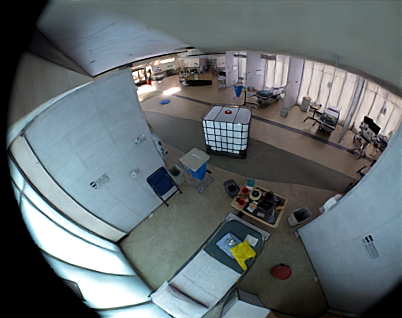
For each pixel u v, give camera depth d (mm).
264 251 1632
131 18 67
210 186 2880
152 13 76
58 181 467
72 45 415
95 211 986
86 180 906
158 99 7923
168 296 495
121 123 1324
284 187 2808
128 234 1552
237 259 1155
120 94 1194
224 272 991
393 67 94
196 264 1060
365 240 518
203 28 202
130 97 1333
